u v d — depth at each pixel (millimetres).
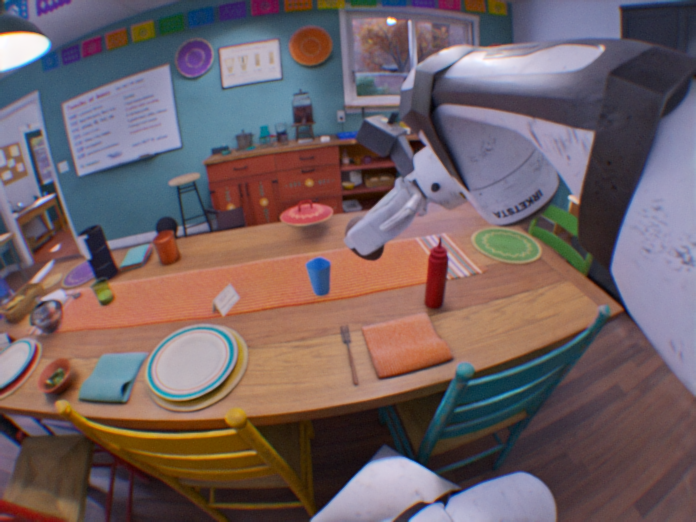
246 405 572
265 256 1133
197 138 2788
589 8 1641
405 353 660
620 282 95
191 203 3104
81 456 600
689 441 729
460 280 931
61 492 461
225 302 851
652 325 76
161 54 2247
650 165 63
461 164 241
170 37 2185
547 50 105
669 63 51
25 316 782
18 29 345
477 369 625
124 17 1871
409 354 656
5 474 646
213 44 2352
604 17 1542
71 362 620
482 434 763
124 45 2063
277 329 783
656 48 57
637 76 56
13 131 2683
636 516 579
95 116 2312
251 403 577
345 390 608
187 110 2618
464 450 1086
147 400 555
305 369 663
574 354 567
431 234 1219
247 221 2871
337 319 811
